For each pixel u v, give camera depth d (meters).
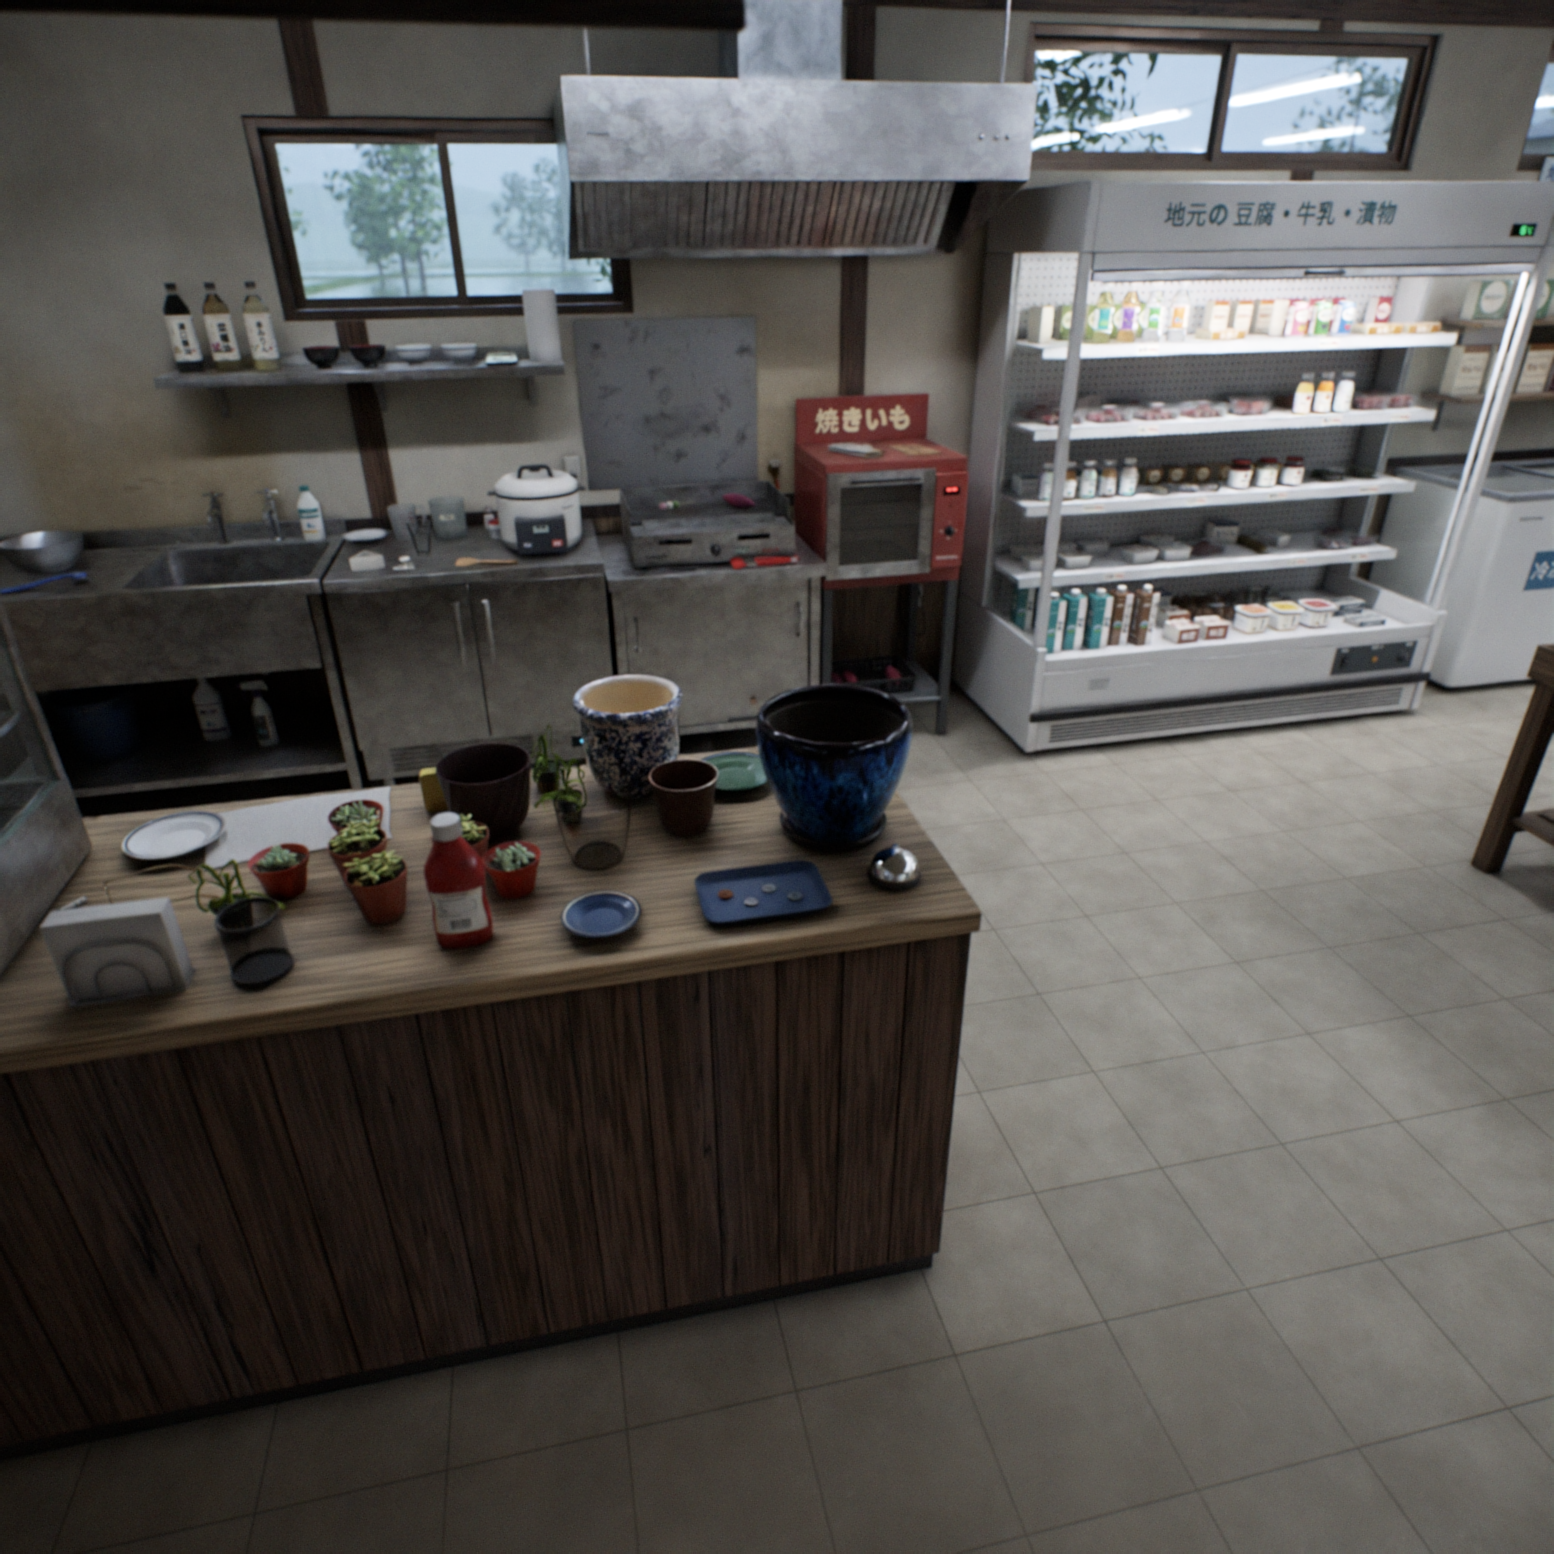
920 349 3.972
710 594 3.625
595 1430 1.747
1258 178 3.954
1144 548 4.179
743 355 3.836
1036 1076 2.477
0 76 3.041
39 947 1.500
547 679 3.569
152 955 1.380
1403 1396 1.782
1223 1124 2.335
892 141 2.999
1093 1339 1.881
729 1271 1.848
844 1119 1.734
